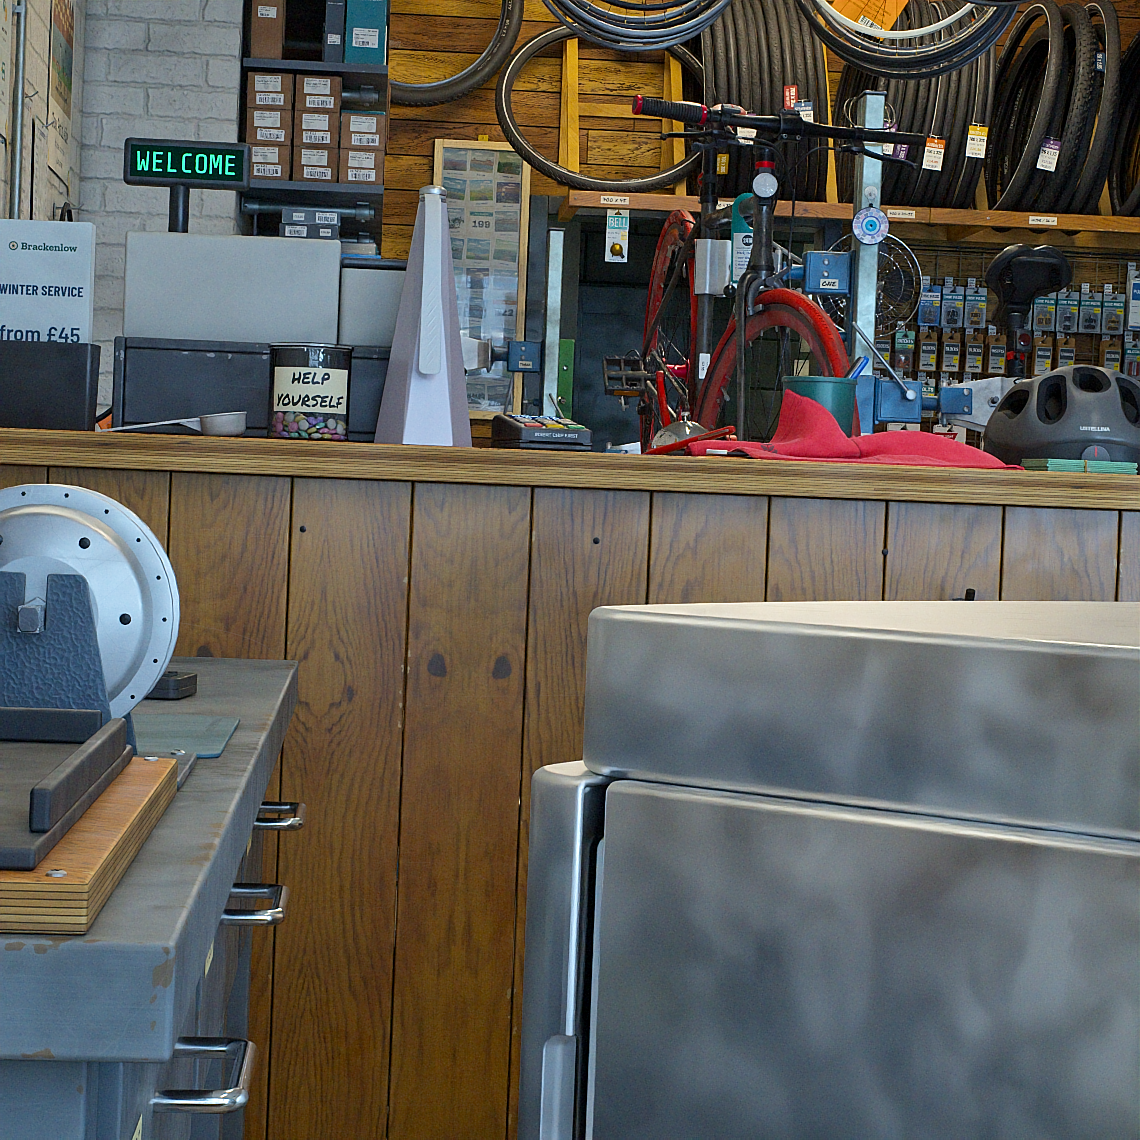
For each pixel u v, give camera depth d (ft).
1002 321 18.464
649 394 19.321
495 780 9.205
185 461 9.028
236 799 4.340
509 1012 9.229
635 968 4.807
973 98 26.984
